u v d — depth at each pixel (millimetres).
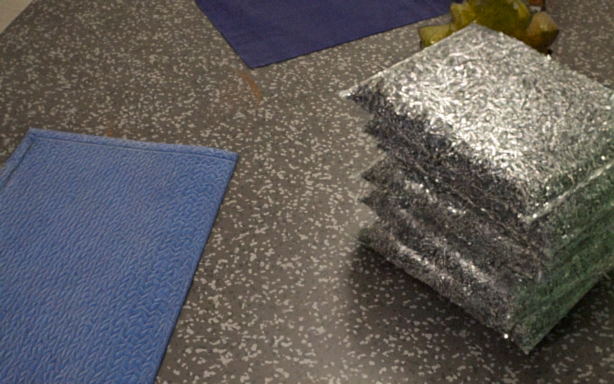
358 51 580
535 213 308
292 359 384
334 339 392
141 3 632
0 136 511
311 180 478
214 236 445
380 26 602
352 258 432
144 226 445
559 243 321
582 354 385
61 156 488
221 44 589
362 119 521
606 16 610
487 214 345
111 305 404
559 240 322
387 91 352
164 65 569
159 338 391
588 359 382
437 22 608
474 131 329
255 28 602
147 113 528
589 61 566
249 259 432
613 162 327
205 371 379
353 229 448
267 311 405
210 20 611
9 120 523
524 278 372
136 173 476
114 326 394
